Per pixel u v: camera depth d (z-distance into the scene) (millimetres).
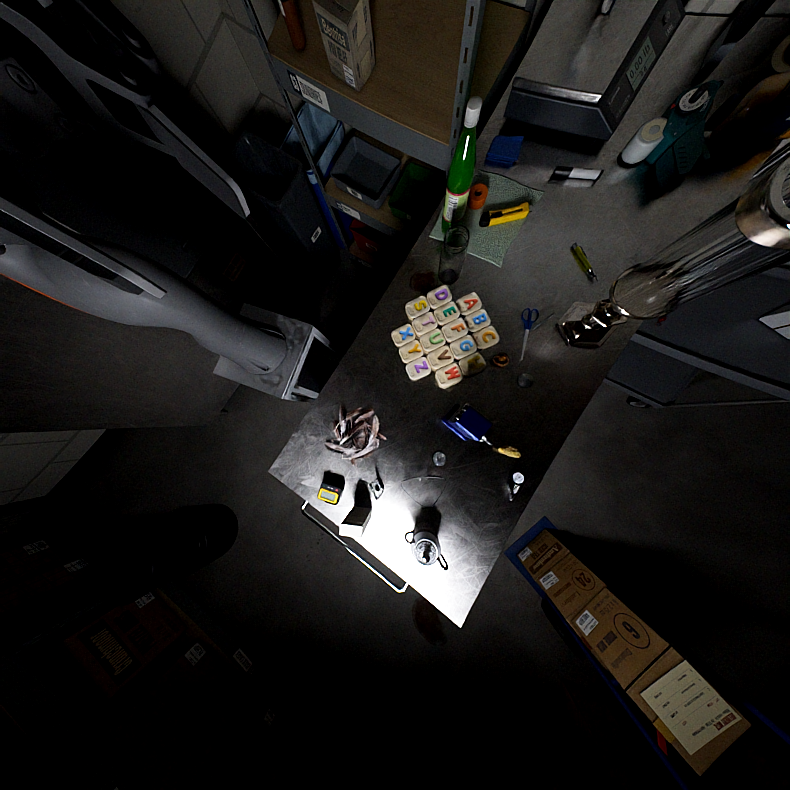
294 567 1457
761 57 596
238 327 637
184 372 1158
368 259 1550
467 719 1257
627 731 1187
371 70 756
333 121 1229
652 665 719
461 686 1274
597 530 1281
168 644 1301
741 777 1102
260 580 1473
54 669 1162
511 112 633
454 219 569
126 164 769
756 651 1174
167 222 842
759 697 1160
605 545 1269
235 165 1175
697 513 1246
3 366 767
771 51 595
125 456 1702
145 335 960
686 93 558
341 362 634
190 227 875
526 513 1331
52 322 780
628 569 1247
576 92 564
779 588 1190
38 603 1216
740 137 562
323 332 1644
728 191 567
